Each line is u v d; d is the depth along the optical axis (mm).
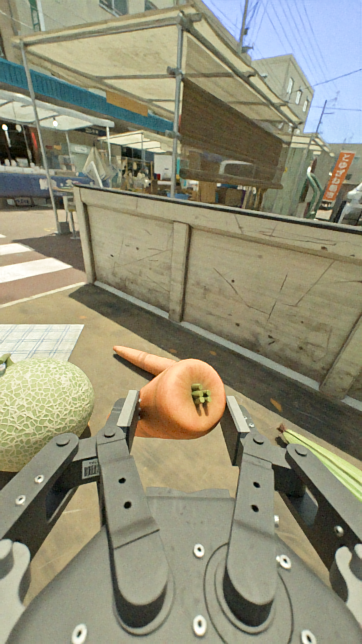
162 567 55
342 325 388
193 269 524
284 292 423
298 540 257
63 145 8593
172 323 619
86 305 659
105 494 73
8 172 5405
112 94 3982
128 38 2313
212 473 308
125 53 2641
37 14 8137
